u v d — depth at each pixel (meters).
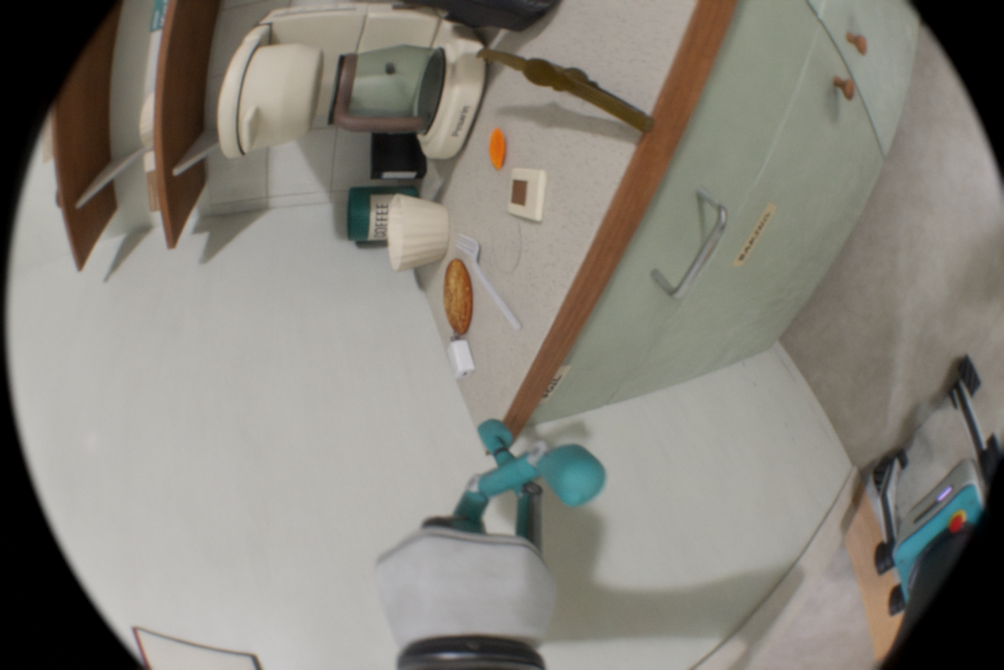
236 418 0.384
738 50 0.193
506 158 0.359
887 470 0.455
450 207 0.505
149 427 0.301
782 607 0.334
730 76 0.212
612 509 0.459
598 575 0.384
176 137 0.347
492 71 0.369
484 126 0.397
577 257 0.280
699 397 0.655
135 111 0.317
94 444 0.214
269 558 0.282
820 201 0.411
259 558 0.276
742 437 0.611
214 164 0.540
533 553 0.145
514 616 0.112
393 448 0.442
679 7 0.150
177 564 0.203
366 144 0.694
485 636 0.100
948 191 0.288
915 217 0.427
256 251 0.594
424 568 0.124
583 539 0.419
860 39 0.154
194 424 0.347
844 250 0.675
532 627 0.112
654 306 0.412
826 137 0.305
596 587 0.371
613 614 0.344
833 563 0.586
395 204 0.531
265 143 0.335
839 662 0.309
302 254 0.625
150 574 0.162
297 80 0.291
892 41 0.165
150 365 0.359
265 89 0.274
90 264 0.380
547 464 0.164
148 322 0.400
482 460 0.467
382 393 0.492
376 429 0.453
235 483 0.326
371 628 0.270
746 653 0.308
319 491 0.369
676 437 0.575
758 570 0.405
